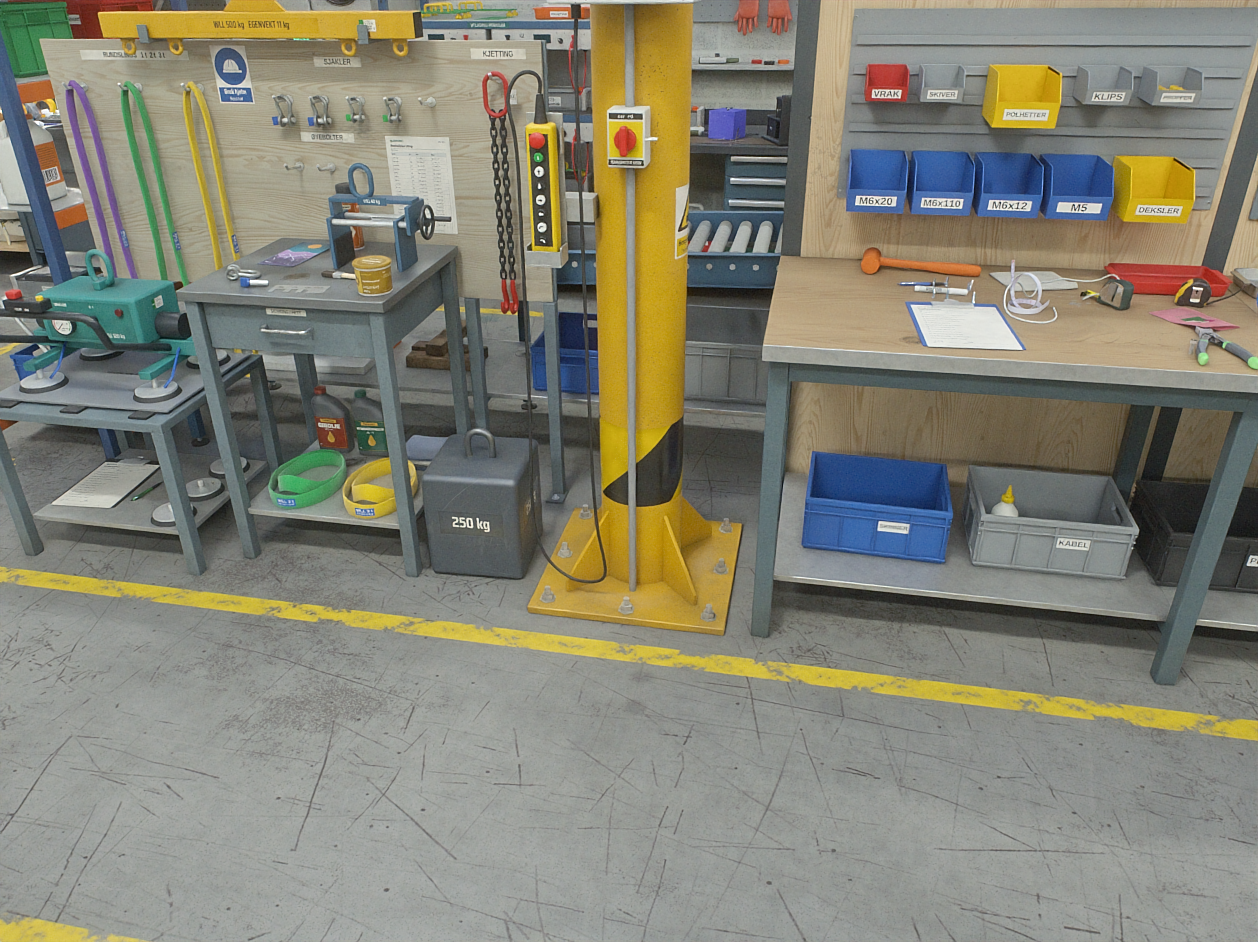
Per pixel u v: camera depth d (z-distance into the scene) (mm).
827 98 2656
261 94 2950
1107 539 2547
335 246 2782
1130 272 2654
